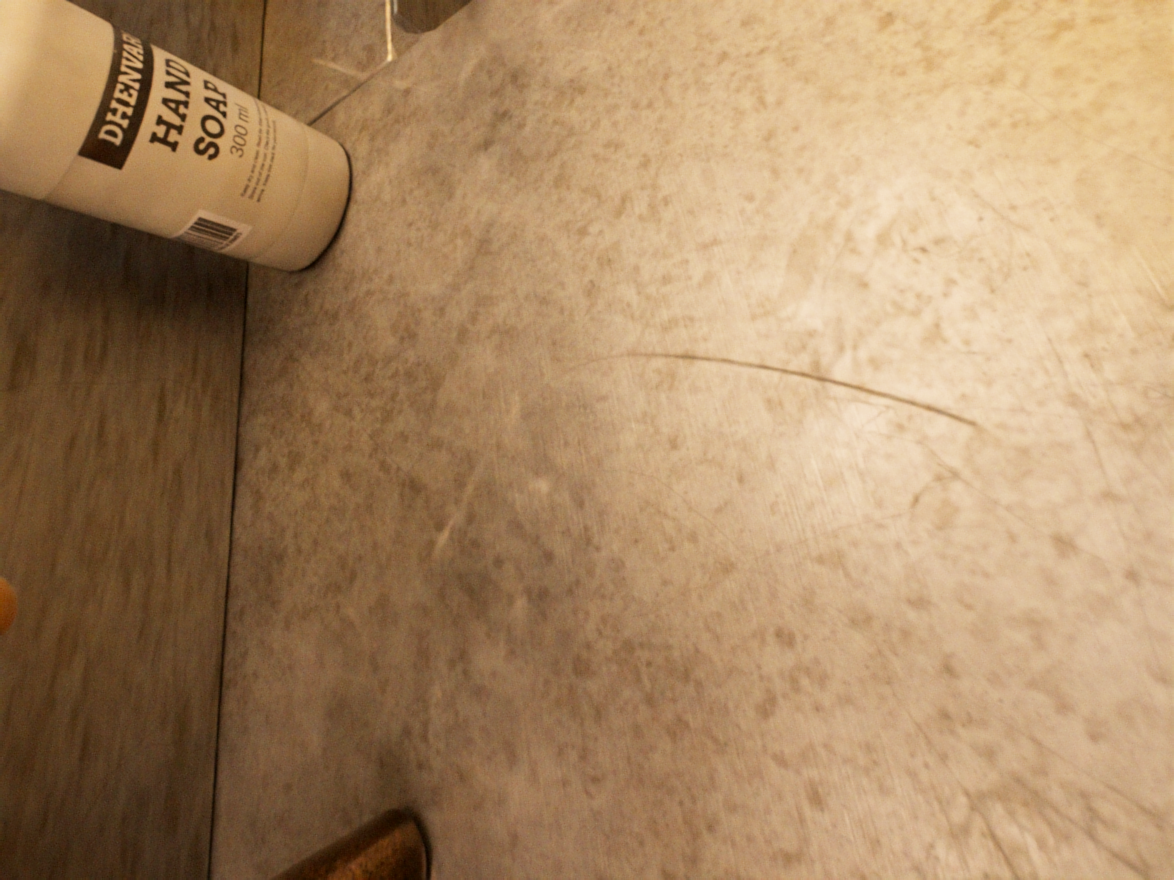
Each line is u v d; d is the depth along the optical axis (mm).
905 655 109
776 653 120
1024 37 122
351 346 225
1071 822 92
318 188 237
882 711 108
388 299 220
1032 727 97
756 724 119
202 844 199
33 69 165
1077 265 108
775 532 126
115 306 232
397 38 263
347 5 295
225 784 205
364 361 219
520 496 165
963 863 98
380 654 180
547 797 140
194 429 241
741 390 137
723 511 133
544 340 174
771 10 157
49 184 181
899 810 104
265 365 257
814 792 111
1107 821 90
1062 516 101
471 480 176
